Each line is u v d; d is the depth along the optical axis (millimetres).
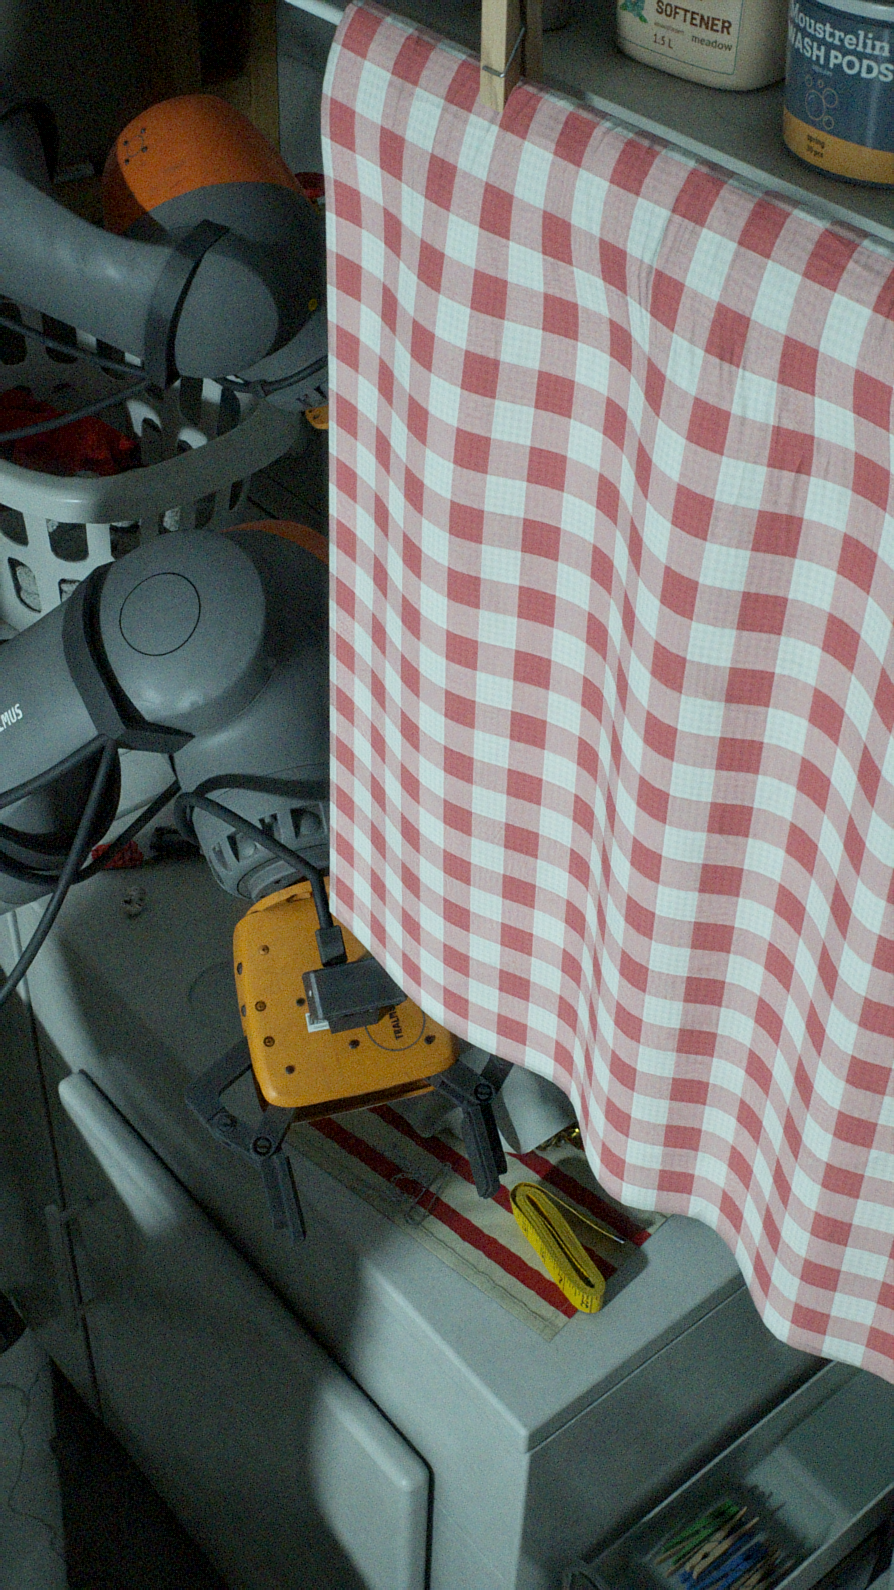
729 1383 1471
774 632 498
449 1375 1313
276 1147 908
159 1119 1596
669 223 465
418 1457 1428
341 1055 915
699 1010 596
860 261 429
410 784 661
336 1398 1460
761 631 499
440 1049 923
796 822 532
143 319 1175
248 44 2210
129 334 1189
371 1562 1538
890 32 1272
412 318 552
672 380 478
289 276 1200
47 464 1935
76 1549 2143
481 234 517
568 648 581
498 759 622
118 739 931
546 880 647
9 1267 2260
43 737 960
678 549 496
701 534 488
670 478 489
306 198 1229
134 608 933
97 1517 2172
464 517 568
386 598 629
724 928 571
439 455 562
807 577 485
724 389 466
